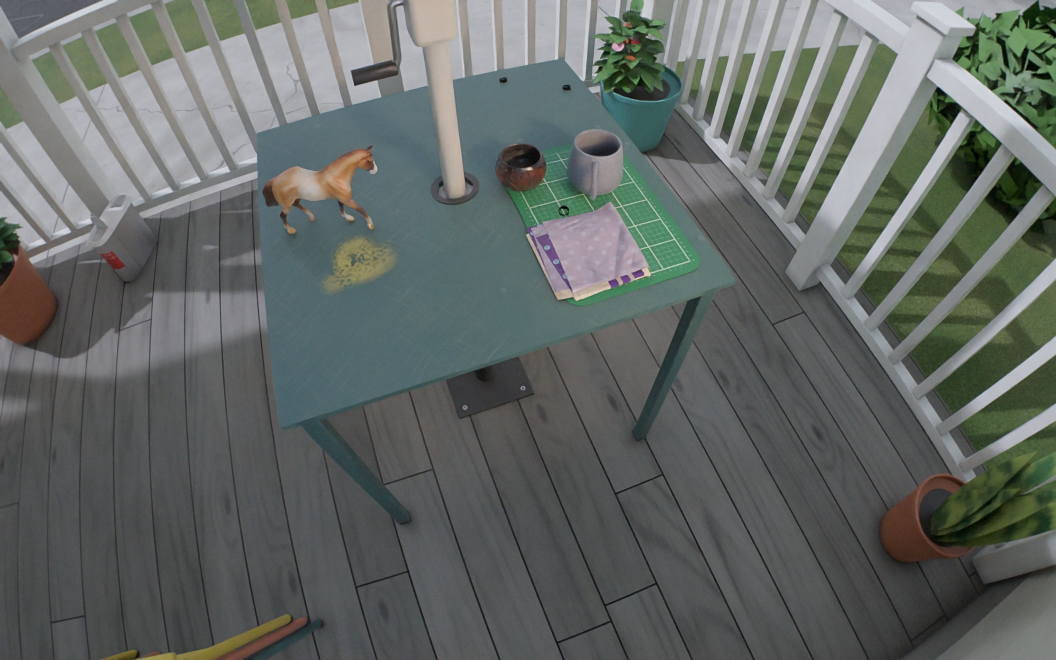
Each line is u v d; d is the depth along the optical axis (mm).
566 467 1404
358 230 895
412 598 1210
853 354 1595
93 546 1212
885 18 1066
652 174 976
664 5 1945
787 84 1512
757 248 1832
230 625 1139
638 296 822
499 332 785
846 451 1416
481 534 1303
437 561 1263
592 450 1431
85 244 1852
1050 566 985
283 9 1478
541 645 1154
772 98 1573
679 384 1540
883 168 1277
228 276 1749
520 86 1134
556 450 1430
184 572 1203
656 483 1379
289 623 988
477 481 1380
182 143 1689
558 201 929
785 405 1500
